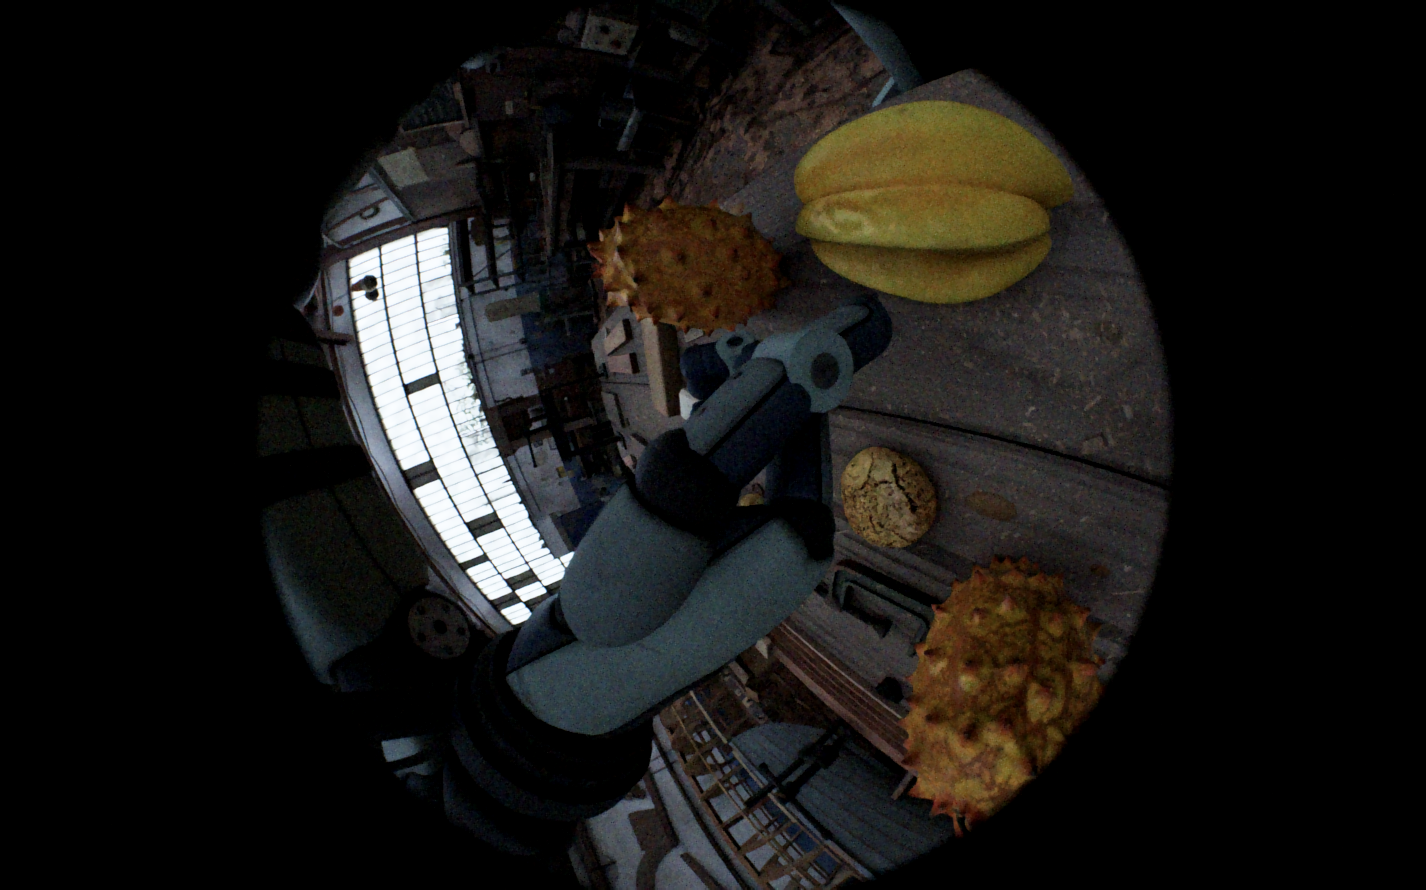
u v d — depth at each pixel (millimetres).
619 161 1048
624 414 781
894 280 76
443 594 69
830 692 212
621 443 978
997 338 70
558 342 4296
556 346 4295
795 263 146
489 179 1109
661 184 1339
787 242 143
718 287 117
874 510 137
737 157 811
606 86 682
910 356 111
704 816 2037
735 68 486
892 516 128
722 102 662
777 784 134
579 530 5486
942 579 122
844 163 51
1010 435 77
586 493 5385
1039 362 57
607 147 1051
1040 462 65
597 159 974
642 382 514
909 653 135
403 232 1004
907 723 54
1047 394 57
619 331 495
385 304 2162
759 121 620
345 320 1657
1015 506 79
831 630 242
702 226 97
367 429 2420
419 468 3314
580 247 2097
